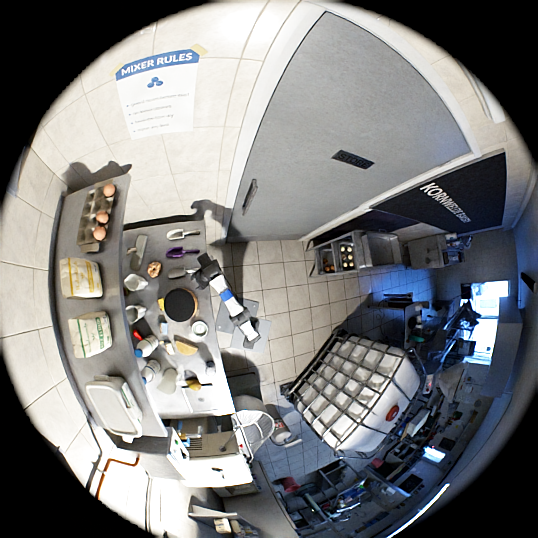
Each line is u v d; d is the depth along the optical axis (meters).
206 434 0.855
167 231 0.933
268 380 1.987
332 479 2.003
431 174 0.600
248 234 1.713
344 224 1.635
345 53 0.130
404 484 1.660
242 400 1.319
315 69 0.203
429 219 1.386
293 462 1.998
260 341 1.158
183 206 0.885
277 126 0.434
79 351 0.209
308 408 1.557
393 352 1.360
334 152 0.582
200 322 0.956
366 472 2.498
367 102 0.294
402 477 2.078
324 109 0.354
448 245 2.053
